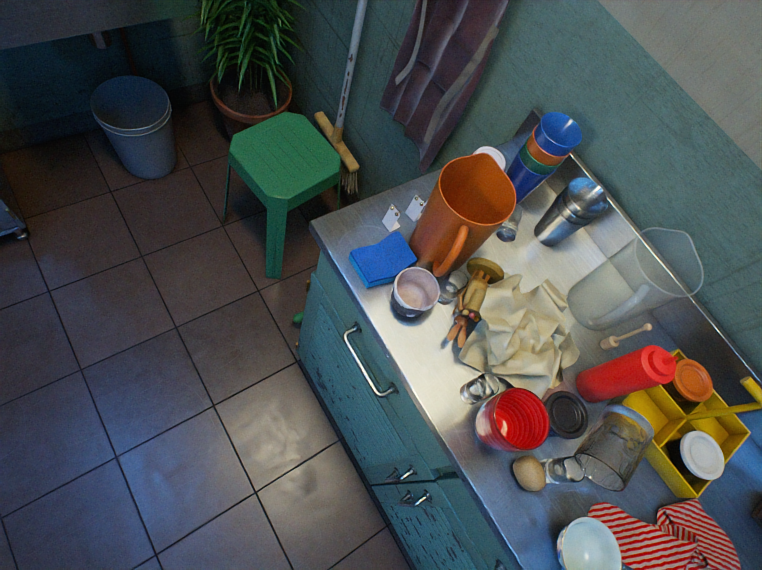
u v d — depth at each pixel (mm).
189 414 1463
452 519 862
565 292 864
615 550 642
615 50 757
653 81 728
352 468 1500
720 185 708
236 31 1447
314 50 1628
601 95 809
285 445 1486
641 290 883
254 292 1676
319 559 1376
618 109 794
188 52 1748
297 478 1453
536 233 897
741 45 616
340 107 1525
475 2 889
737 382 797
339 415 1365
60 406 1396
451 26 987
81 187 1701
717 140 686
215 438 1451
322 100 1738
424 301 775
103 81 1664
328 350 1139
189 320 1585
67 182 1697
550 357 726
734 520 748
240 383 1535
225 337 1587
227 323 1608
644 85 742
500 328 683
